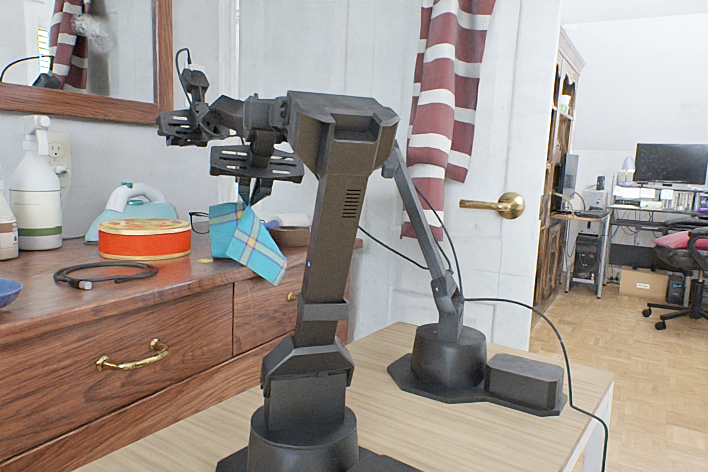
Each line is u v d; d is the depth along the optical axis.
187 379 0.874
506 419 0.836
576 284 4.536
